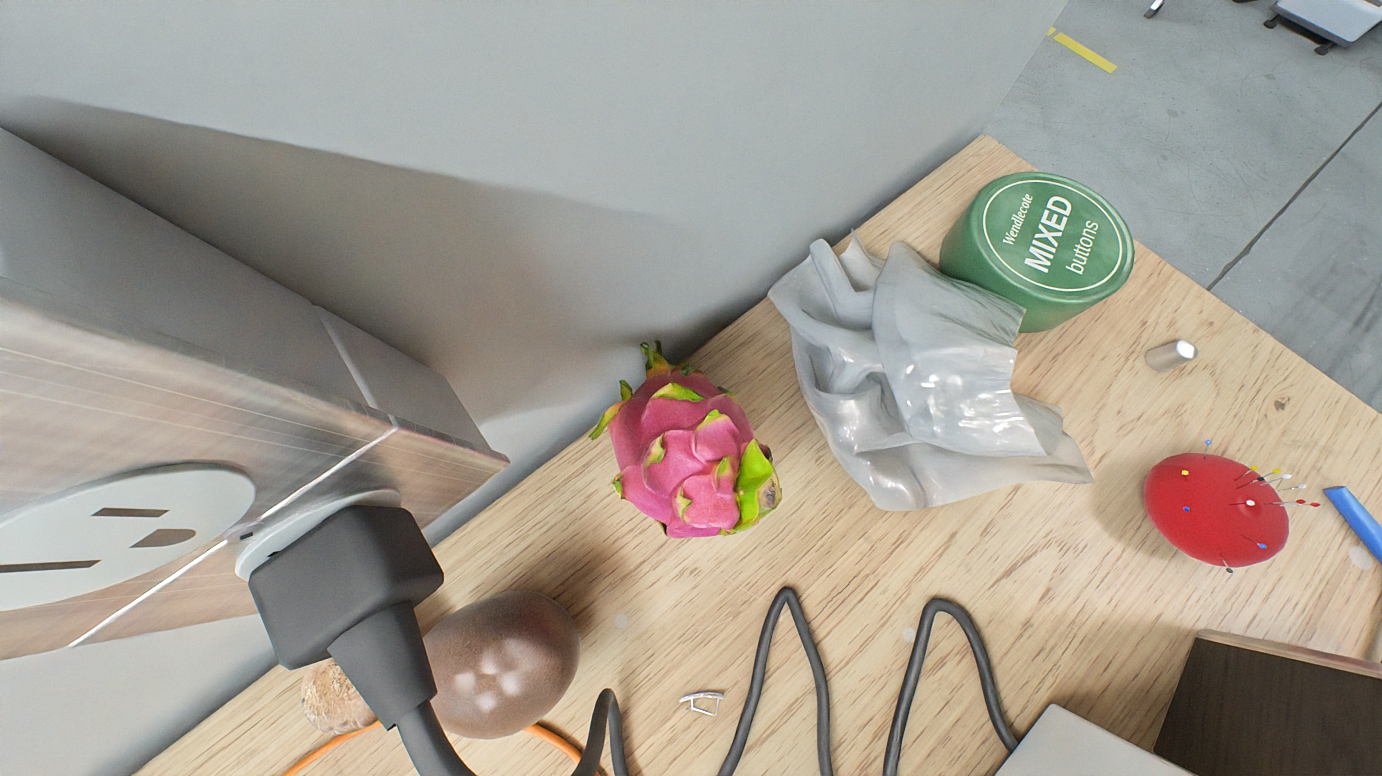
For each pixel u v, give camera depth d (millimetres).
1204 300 299
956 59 249
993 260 260
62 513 60
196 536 79
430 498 128
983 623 231
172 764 211
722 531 177
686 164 164
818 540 246
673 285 228
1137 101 1420
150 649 169
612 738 207
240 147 80
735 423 194
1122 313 295
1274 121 1388
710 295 268
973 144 349
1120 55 1497
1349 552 243
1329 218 1255
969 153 345
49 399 51
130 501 65
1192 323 293
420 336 142
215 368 61
